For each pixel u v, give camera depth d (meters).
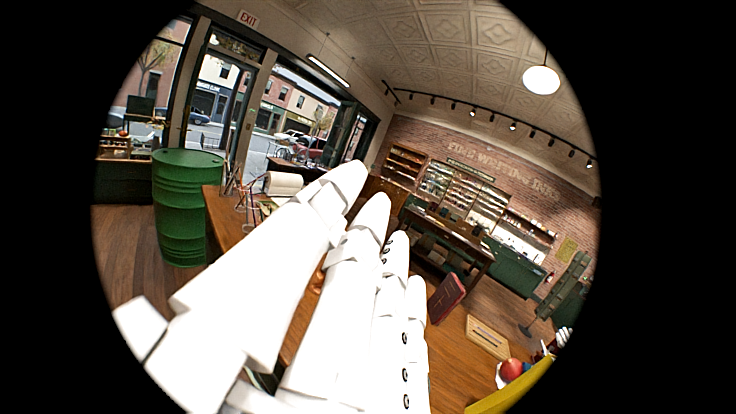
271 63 2.170
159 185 0.801
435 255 2.586
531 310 2.406
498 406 0.157
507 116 2.307
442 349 0.371
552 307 1.456
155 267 0.916
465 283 2.224
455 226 2.518
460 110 3.228
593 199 1.990
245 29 1.589
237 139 2.461
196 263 1.151
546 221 2.849
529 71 0.763
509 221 3.478
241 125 2.394
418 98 3.712
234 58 1.755
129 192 1.183
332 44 2.588
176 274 0.988
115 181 1.015
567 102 1.089
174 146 1.763
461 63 1.823
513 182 3.373
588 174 1.760
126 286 0.652
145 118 2.077
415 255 3.103
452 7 1.013
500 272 3.193
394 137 5.423
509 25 0.838
